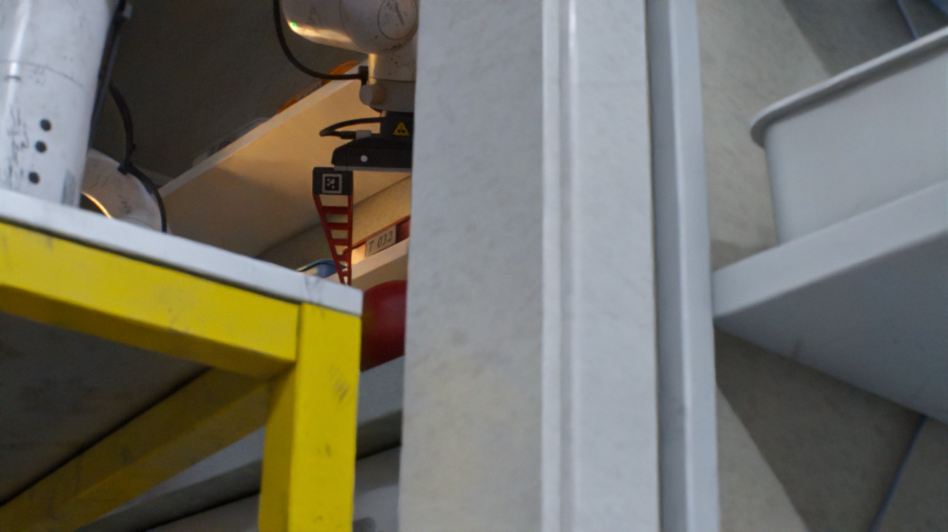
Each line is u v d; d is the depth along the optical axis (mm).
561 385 786
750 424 886
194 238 2477
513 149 850
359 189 2322
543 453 766
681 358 830
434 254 875
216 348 812
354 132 1529
